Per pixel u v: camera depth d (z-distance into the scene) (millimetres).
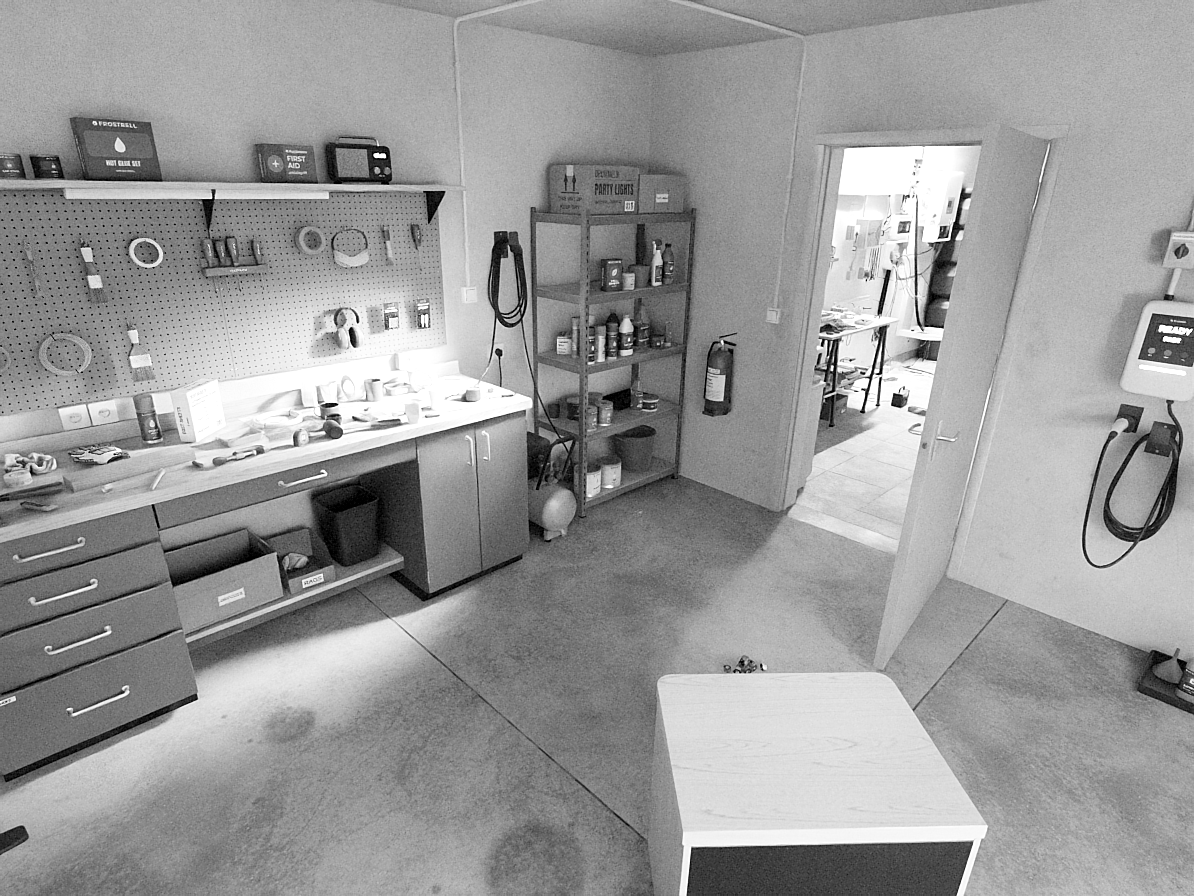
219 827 2120
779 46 3512
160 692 2469
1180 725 2592
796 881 1512
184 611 2682
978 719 2605
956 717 2614
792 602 3320
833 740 1688
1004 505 3279
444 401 3220
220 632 2782
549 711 2609
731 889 1514
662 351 4199
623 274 3871
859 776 1586
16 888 1928
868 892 1534
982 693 2740
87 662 2488
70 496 2204
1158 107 2547
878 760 1631
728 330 4168
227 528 3112
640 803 2228
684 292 4336
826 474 4806
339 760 2372
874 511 4269
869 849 1482
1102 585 3065
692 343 4391
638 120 4135
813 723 1741
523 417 3304
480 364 3829
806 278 3709
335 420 2811
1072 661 2936
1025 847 2100
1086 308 2856
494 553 3423
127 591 2317
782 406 4012
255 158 2774
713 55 3789
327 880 1966
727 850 1467
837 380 5738
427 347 3565
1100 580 3066
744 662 2808
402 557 3303
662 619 3173
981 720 2601
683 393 4465
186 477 2359
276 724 2524
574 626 3112
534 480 3825
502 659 2888
